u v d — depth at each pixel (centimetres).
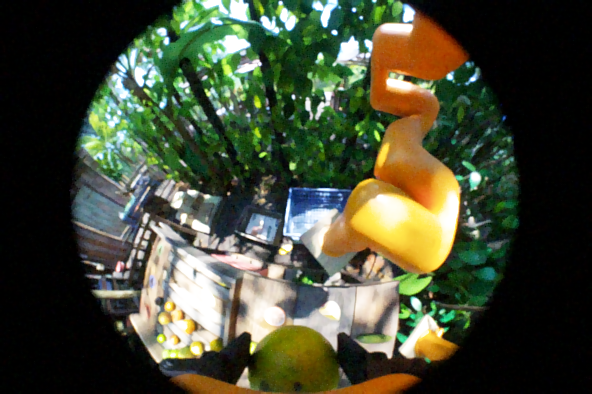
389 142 13.0
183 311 20.4
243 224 114.5
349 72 56.3
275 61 34.9
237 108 221.1
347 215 12.4
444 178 6.9
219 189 161.0
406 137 10.8
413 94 8.8
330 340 16.5
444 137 34.7
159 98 34.5
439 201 7.6
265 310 24.5
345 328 18.5
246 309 24.4
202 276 32.1
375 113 49.4
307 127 82.5
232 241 116.3
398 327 31.6
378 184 10.4
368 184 11.2
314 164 98.5
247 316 22.8
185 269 32.8
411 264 7.2
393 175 12.1
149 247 51.1
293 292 28.1
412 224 7.2
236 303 24.5
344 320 20.3
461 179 17.5
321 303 25.1
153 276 26.1
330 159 99.8
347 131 81.5
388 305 19.6
